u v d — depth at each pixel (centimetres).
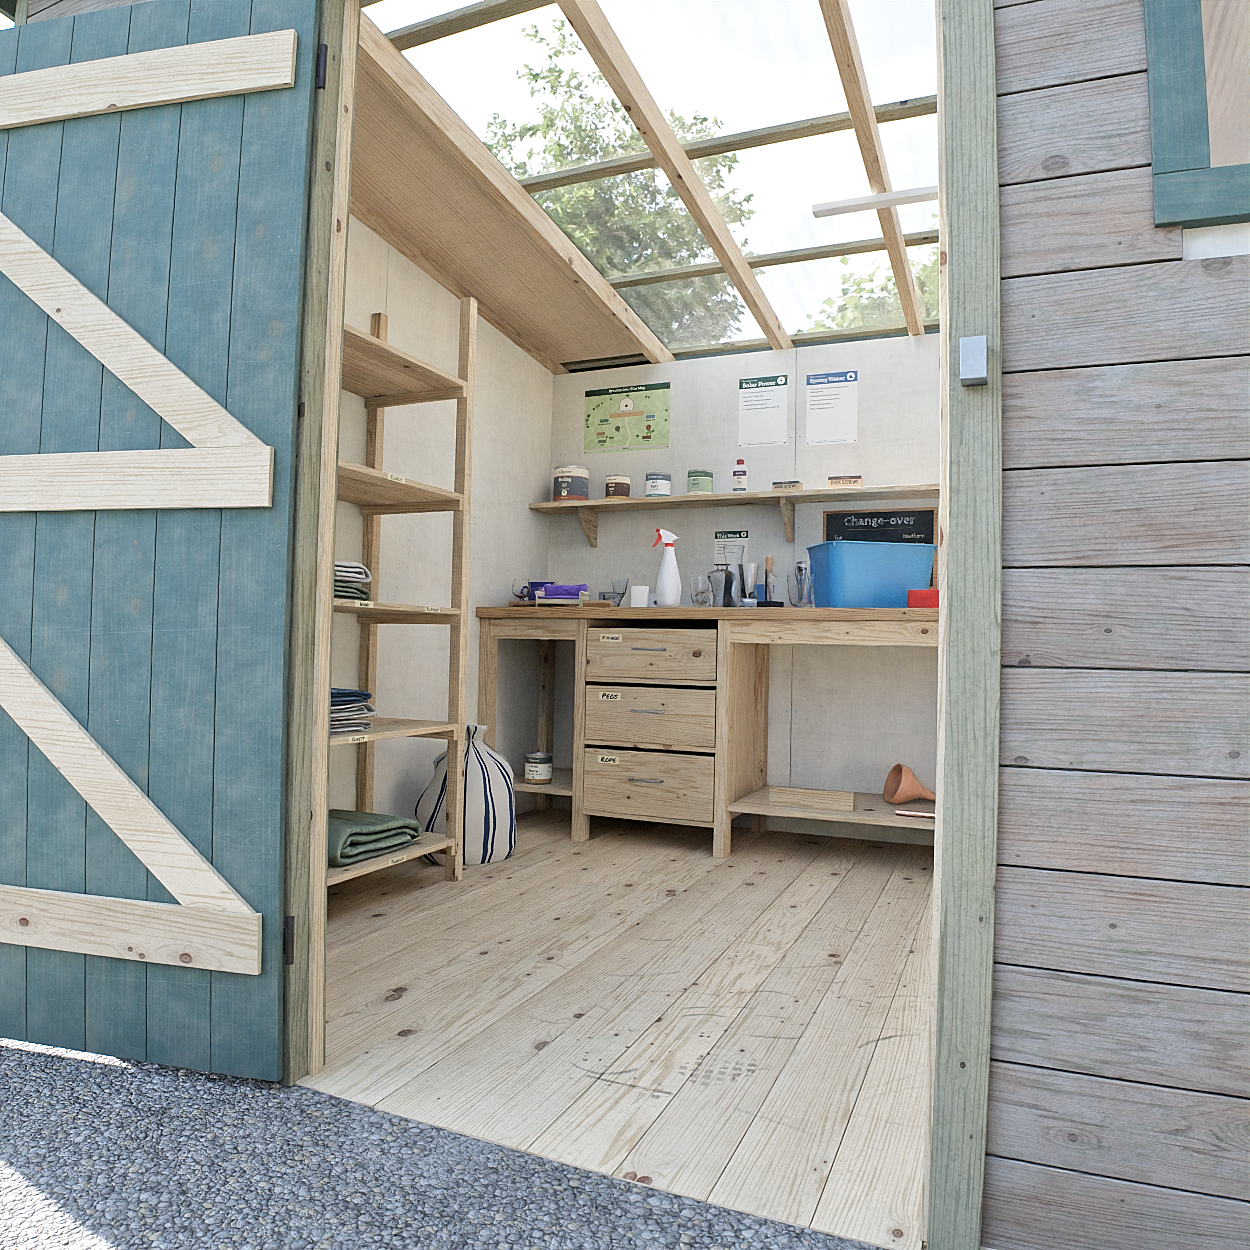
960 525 106.7
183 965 146.2
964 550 106.5
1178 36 98.1
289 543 147.1
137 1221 109.0
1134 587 100.0
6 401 157.3
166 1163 122.4
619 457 405.0
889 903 264.5
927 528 349.0
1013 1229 102.4
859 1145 132.2
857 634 303.5
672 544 335.9
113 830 149.4
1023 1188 102.2
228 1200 114.8
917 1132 135.8
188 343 150.8
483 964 207.4
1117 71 101.6
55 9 186.5
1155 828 98.2
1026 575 104.7
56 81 156.1
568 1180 122.8
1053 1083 101.5
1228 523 96.2
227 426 147.6
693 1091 148.9
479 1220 113.2
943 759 110.6
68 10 184.4
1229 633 95.9
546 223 300.7
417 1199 117.2
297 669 148.6
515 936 228.4
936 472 349.0
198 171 151.6
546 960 211.4
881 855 328.0
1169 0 98.5
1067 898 101.7
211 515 149.0
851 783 358.8
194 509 149.6
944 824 106.4
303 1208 114.0
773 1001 188.8
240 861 146.4
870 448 359.7
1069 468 103.1
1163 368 99.2
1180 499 98.2
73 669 153.0
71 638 153.3
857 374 362.6
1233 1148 93.6
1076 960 101.0
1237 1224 92.9
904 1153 129.9
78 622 153.1
